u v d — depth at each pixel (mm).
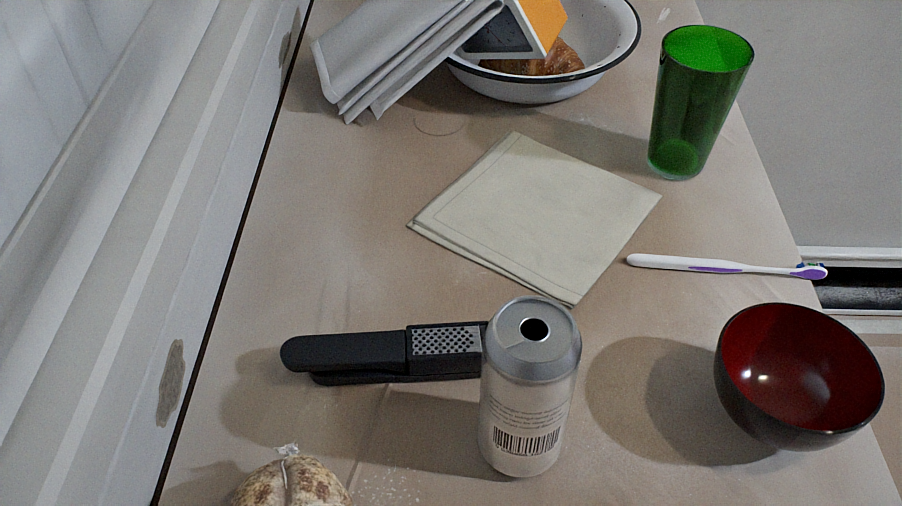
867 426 602
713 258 732
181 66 610
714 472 575
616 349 657
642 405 617
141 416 542
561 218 769
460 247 741
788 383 614
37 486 368
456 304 694
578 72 839
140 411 541
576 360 476
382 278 717
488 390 503
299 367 609
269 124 882
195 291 648
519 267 722
